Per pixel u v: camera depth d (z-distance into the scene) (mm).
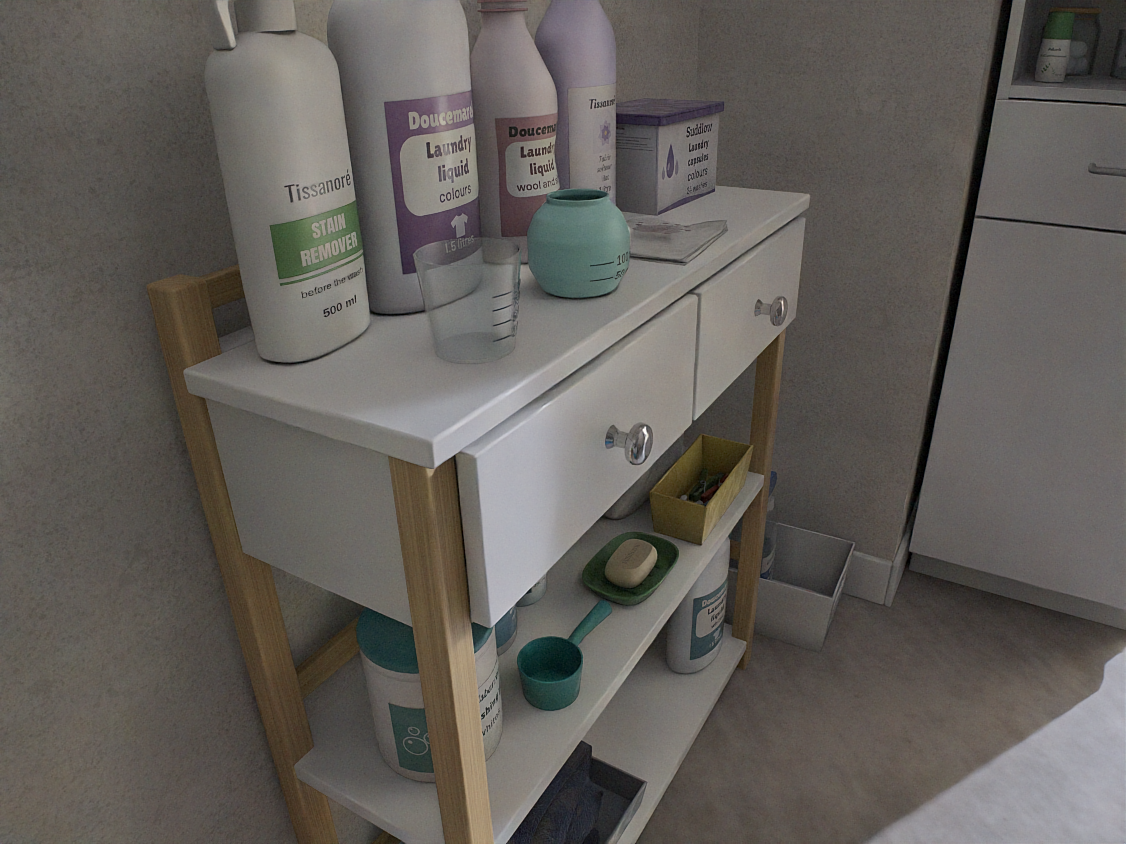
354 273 540
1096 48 1268
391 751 670
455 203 595
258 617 624
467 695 536
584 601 886
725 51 1183
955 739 1140
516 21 648
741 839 1012
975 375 1244
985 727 1157
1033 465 1251
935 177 1106
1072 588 1294
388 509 483
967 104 1050
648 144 846
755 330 867
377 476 476
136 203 514
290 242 485
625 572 879
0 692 501
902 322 1208
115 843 600
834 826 1023
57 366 492
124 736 589
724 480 1080
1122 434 1166
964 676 1249
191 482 597
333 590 552
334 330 531
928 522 1380
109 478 539
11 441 477
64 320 490
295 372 510
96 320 508
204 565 623
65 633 533
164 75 511
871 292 1215
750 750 1137
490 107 652
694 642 1161
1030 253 1136
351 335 548
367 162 547
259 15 448
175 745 633
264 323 505
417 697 628
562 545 572
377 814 651
